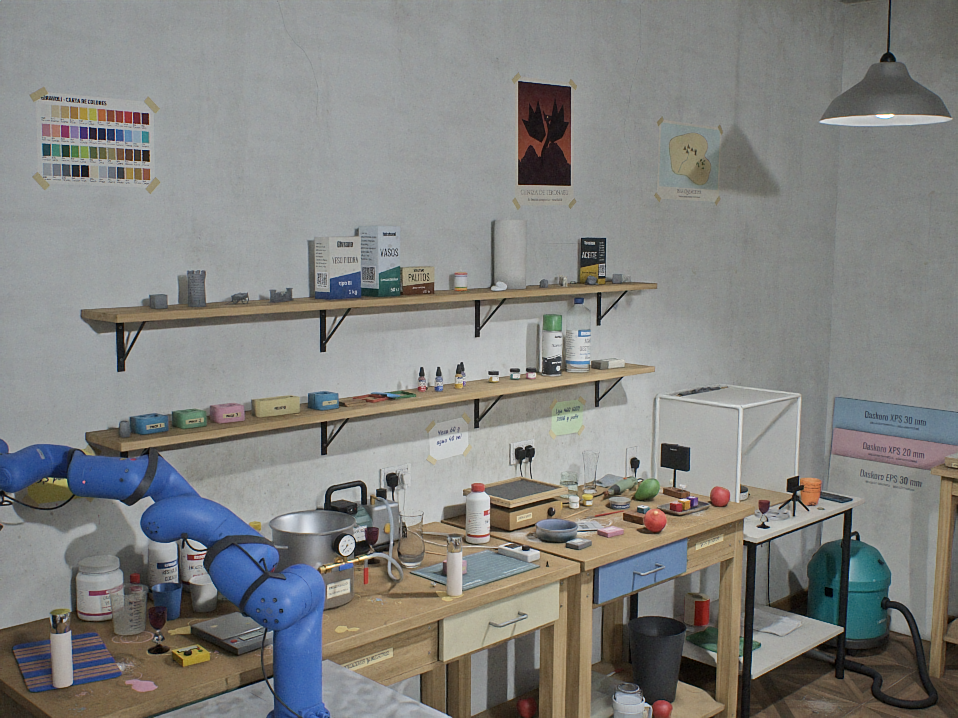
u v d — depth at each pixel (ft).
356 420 10.868
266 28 9.740
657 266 14.071
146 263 9.150
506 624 9.548
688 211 14.431
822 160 16.735
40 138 8.435
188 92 9.271
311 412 9.888
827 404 17.548
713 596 15.725
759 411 14.710
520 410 12.520
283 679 7.068
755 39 15.159
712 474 13.674
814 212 16.709
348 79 10.416
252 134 9.743
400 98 10.878
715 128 14.683
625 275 13.199
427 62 11.077
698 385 14.964
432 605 9.172
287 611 6.756
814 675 14.780
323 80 10.218
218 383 9.737
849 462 16.975
